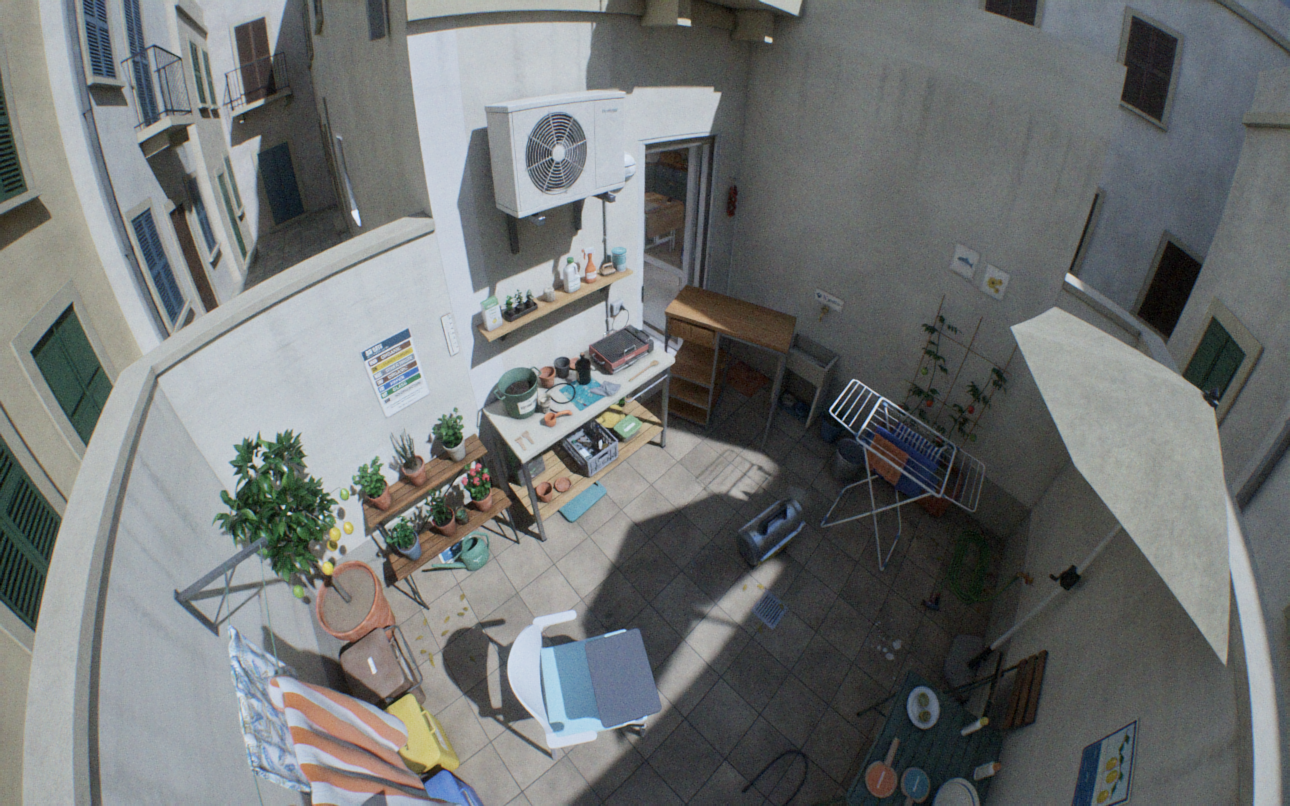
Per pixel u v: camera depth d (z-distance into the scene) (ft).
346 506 7.066
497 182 6.398
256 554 5.146
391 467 7.608
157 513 2.729
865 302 10.456
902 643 7.477
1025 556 7.195
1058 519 6.281
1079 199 5.190
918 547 9.237
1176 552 1.660
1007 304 7.357
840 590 8.613
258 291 4.723
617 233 9.527
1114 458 2.493
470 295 7.488
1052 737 2.990
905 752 4.202
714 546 9.628
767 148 10.821
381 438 7.197
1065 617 4.319
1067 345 3.855
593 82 7.221
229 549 4.265
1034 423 7.559
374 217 12.417
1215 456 1.766
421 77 5.042
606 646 5.787
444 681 6.985
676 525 10.065
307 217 32.177
